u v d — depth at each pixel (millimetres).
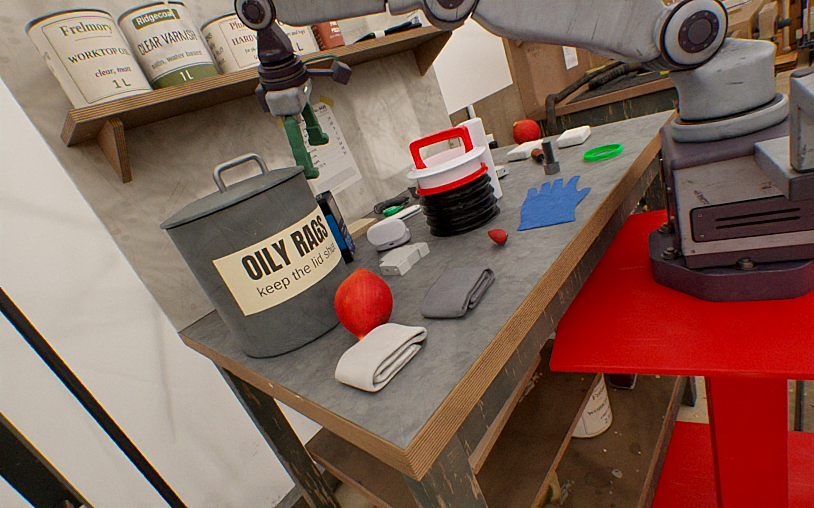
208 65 666
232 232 454
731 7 2422
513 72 1592
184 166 753
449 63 1892
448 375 365
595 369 531
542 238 551
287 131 574
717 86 489
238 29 688
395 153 1134
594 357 544
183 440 1103
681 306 571
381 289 461
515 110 1591
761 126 484
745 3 2373
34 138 885
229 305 495
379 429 335
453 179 650
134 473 1023
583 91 1702
